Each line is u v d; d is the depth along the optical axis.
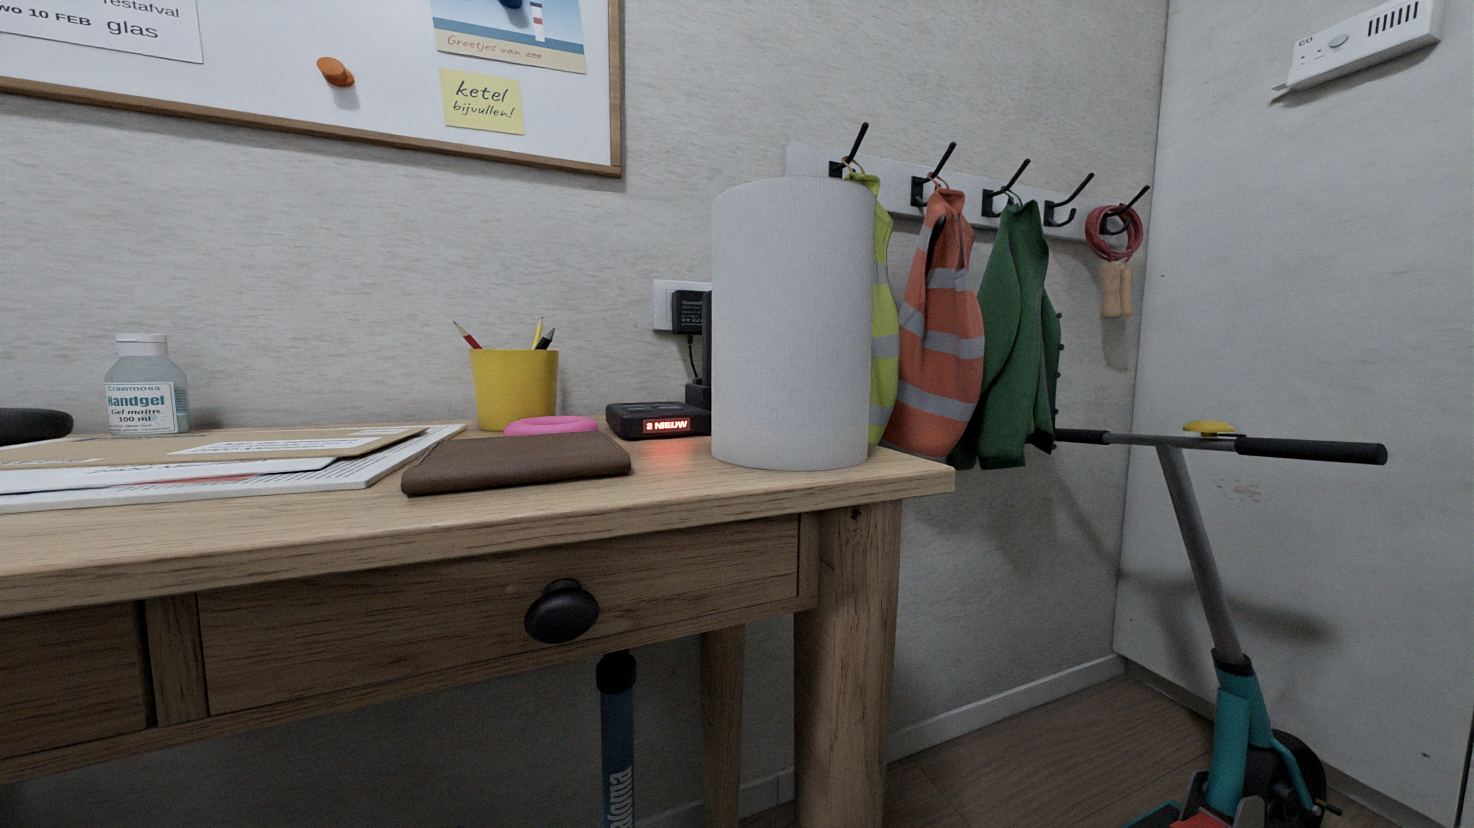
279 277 0.448
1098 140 0.840
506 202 0.511
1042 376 0.671
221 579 0.163
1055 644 0.925
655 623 0.263
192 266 0.425
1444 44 0.604
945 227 0.625
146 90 0.399
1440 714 0.620
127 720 0.186
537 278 0.529
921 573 0.780
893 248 0.701
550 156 0.515
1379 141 0.654
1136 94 0.865
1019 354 0.655
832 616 0.290
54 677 0.177
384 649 0.216
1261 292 0.767
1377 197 0.657
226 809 0.470
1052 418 0.691
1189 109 0.848
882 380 0.560
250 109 0.424
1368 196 0.664
